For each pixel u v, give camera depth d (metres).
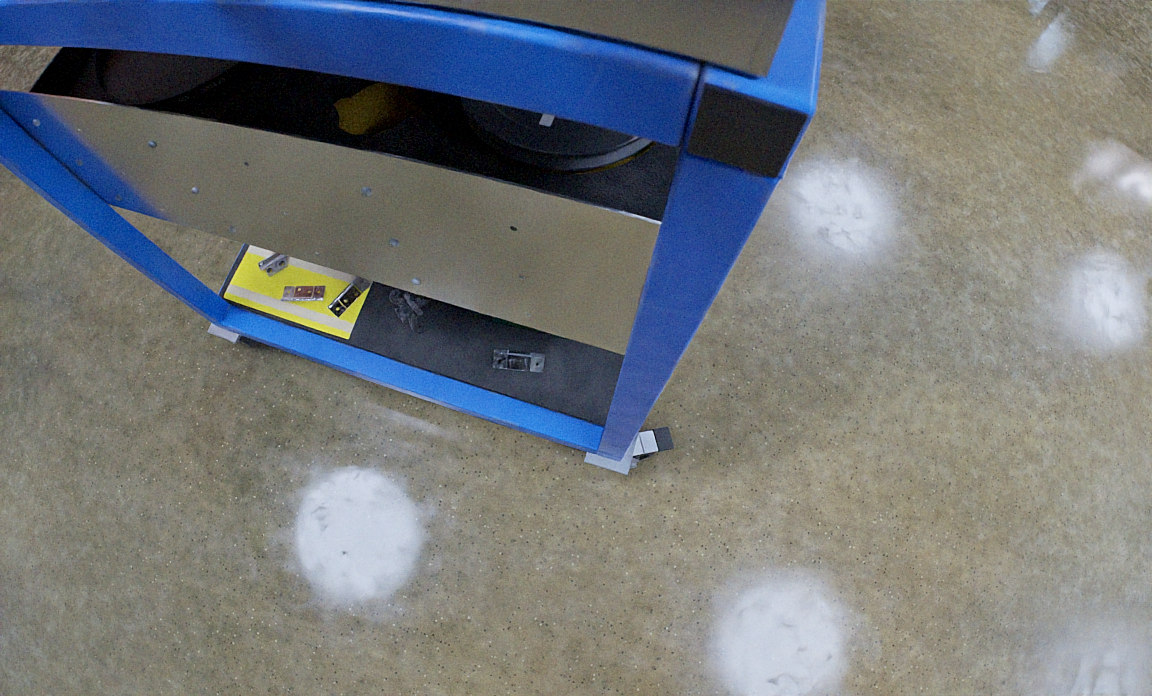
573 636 0.902
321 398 1.028
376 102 0.421
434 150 0.386
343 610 0.908
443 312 0.897
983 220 1.170
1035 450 0.997
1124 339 1.079
